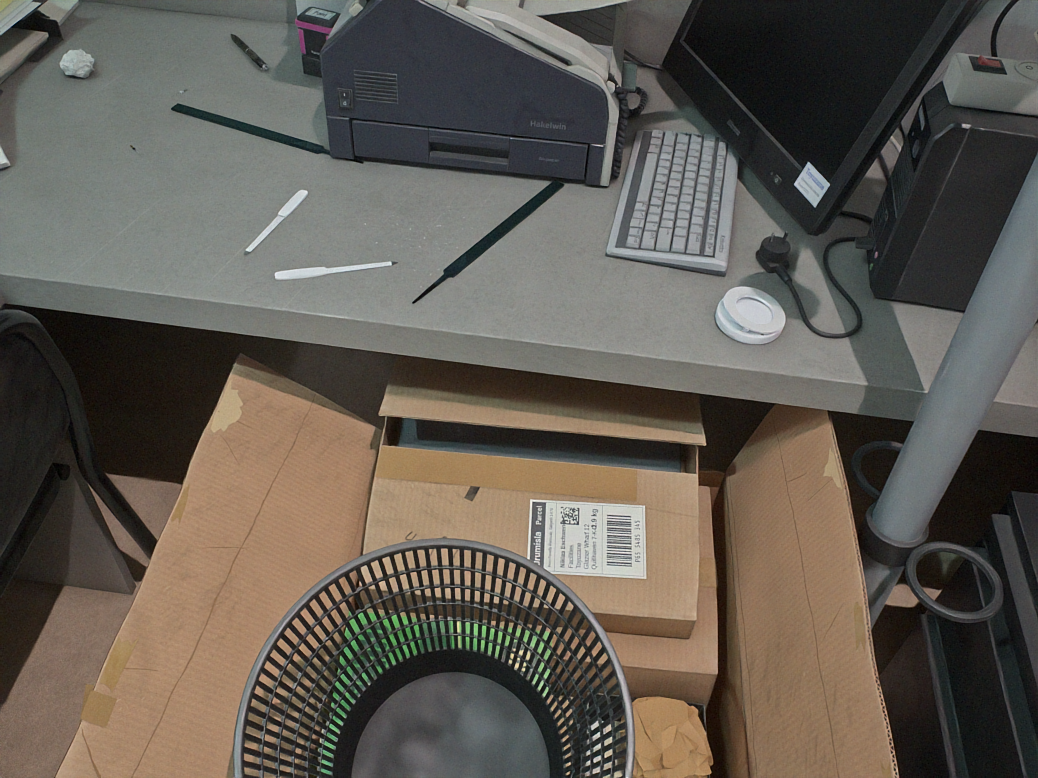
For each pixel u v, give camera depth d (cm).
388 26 114.2
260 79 143.9
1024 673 104.4
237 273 112.0
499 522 118.9
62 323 210.2
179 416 192.9
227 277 111.4
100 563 157.1
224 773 96.7
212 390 198.4
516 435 130.4
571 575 115.5
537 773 104.0
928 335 110.4
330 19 138.5
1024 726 101.6
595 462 128.5
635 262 117.2
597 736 118.9
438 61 116.8
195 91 140.5
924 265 109.4
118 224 117.4
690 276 115.8
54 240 114.6
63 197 120.7
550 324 108.5
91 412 192.5
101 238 115.3
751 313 109.5
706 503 134.6
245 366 126.1
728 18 131.9
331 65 118.9
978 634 116.5
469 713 106.9
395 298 110.3
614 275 115.2
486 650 102.1
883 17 107.6
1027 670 100.1
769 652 108.4
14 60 139.9
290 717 85.5
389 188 125.6
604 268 116.1
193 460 114.2
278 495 118.7
